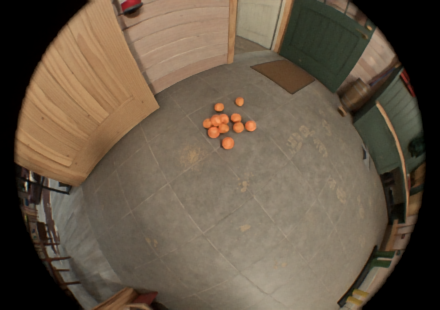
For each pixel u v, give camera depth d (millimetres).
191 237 477
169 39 460
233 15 440
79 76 164
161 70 644
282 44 935
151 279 363
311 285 303
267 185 559
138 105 581
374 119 419
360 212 440
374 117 410
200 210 522
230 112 706
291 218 497
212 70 888
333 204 499
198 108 720
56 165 236
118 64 295
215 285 377
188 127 671
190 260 433
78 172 446
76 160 396
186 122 684
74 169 403
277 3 392
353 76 534
